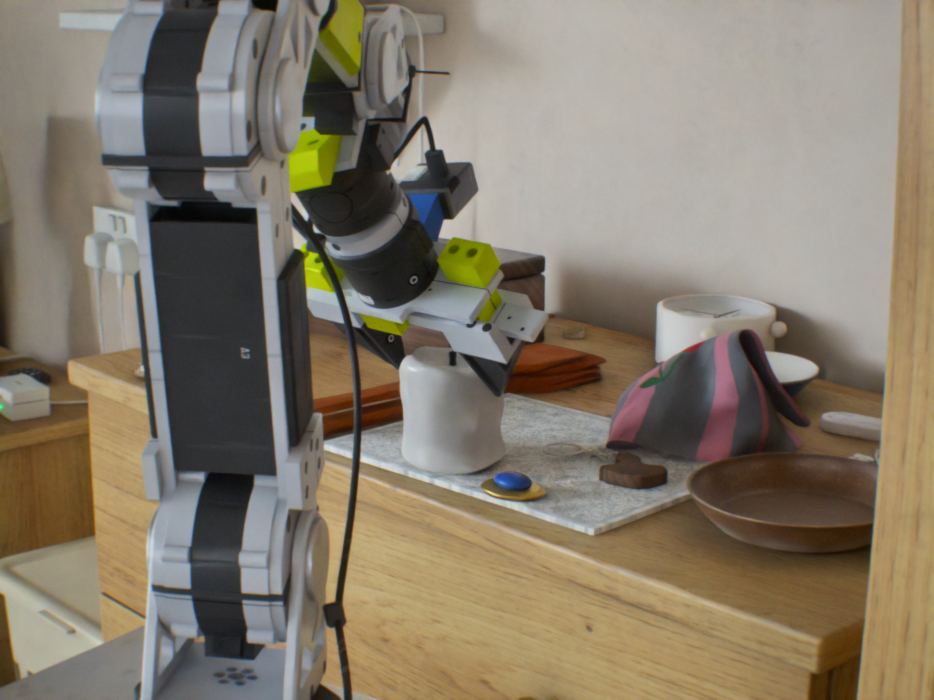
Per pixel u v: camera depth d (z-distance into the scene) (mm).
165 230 750
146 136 695
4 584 1889
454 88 1732
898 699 696
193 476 808
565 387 1372
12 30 2446
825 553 1003
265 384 776
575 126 1612
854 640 897
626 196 1576
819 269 1421
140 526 1422
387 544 1164
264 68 707
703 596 938
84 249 2251
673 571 976
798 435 1247
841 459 1106
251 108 698
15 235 2521
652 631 985
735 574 970
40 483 2124
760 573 971
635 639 996
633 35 1539
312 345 1512
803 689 904
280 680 824
